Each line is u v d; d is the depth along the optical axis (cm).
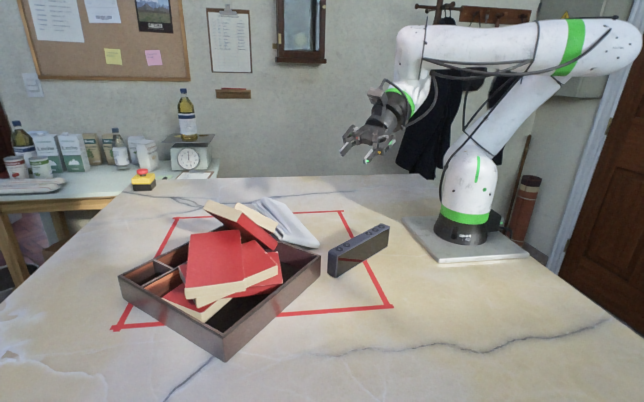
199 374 57.3
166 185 141.2
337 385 56.1
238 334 60.7
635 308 190.1
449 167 98.0
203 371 57.9
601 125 201.6
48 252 173.4
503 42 80.3
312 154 225.0
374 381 57.0
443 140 195.4
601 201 205.2
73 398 52.8
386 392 55.1
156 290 72.0
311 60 191.1
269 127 212.5
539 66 80.4
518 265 91.4
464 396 54.8
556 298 78.7
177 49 185.2
